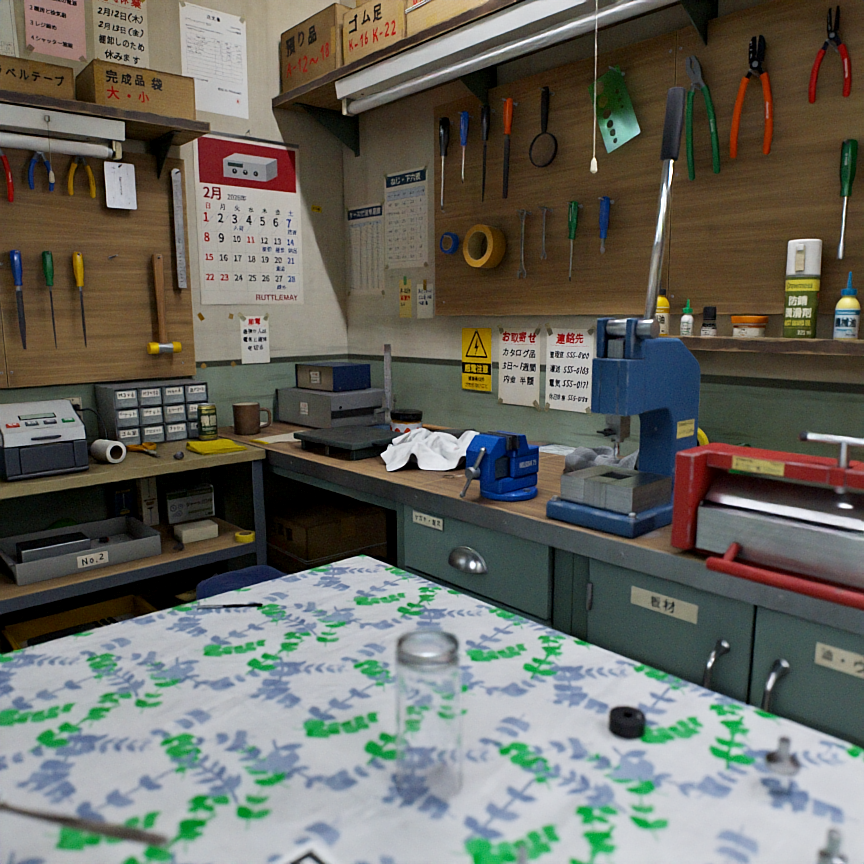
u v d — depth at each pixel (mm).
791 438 1438
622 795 669
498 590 1319
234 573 1612
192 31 2041
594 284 1719
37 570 1596
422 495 1421
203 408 1965
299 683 885
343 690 867
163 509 2067
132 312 2007
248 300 2265
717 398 1546
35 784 686
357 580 1232
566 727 784
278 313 2345
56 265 1860
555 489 1409
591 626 1167
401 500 1473
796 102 1329
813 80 1268
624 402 1128
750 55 1349
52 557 1615
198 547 1841
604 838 613
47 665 929
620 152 1622
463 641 997
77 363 1925
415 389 2296
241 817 643
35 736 767
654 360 1165
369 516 2289
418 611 1100
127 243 1975
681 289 1553
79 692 861
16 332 1816
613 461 1507
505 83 1876
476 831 624
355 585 1209
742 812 641
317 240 2410
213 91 2106
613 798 665
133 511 2004
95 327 1945
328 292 2464
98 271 1933
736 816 636
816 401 1393
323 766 718
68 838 613
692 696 843
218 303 2199
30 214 1804
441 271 2108
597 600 1152
